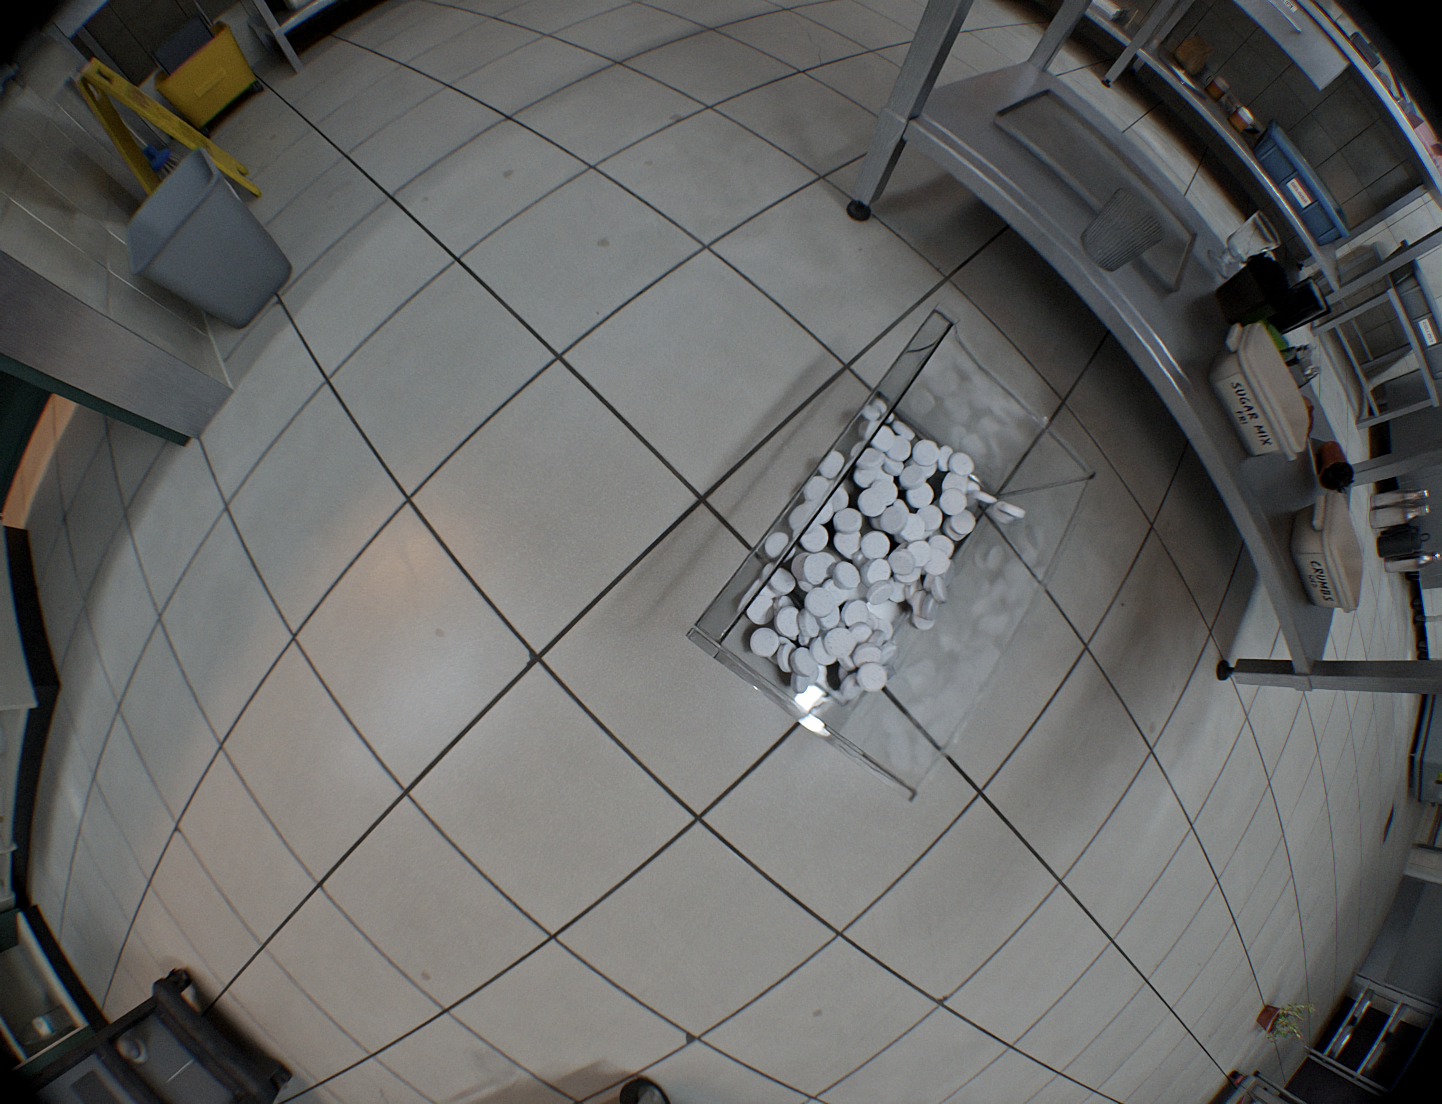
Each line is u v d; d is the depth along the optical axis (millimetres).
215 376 586
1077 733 642
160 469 600
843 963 584
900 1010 575
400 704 595
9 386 335
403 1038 516
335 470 625
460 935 557
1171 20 614
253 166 692
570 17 783
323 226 674
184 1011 358
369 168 695
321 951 526
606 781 602
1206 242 522
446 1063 514
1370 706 721
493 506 633
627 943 574
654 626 628
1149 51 700
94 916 427
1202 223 531
